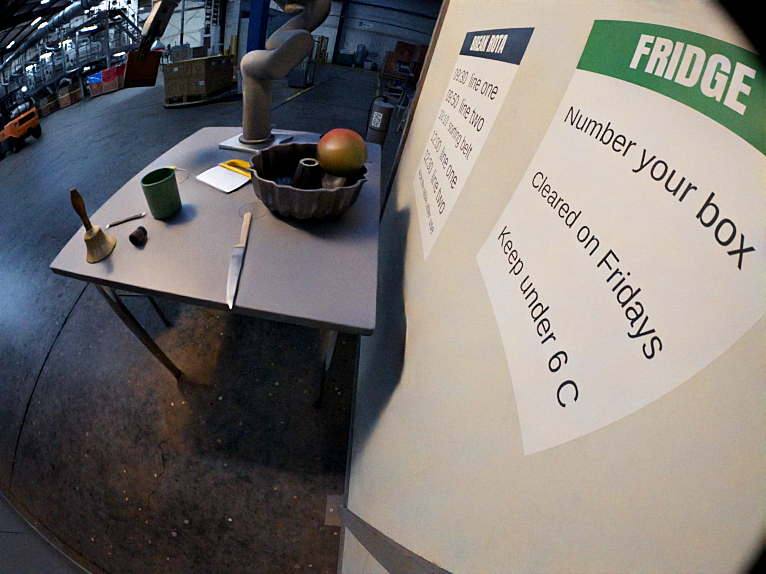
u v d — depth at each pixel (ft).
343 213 1.888
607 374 0.330
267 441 2.921
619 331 0.320
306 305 1.347
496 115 0.787
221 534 2.080
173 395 2.933
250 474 2.627
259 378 3.387
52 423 1.962
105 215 1.462
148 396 2.811
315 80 20.293
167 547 1.742
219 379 3.241
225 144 2.302
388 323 2.160
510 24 0.573
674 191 0.195
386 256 2.769
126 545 1.521
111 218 1.454
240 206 1.742
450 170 1.252
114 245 1.299
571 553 0.241
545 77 0.477
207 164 2.075
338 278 1.497
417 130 2.153
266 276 1.408
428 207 1.564
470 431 0.736
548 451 0.418
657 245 0.245
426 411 1.101
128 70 1.027
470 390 0.799
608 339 0.342
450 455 0.809
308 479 2.746
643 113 0.212
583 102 0.363
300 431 3.089
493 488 0.543
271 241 1.577
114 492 1.891
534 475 0.430
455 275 1.072
